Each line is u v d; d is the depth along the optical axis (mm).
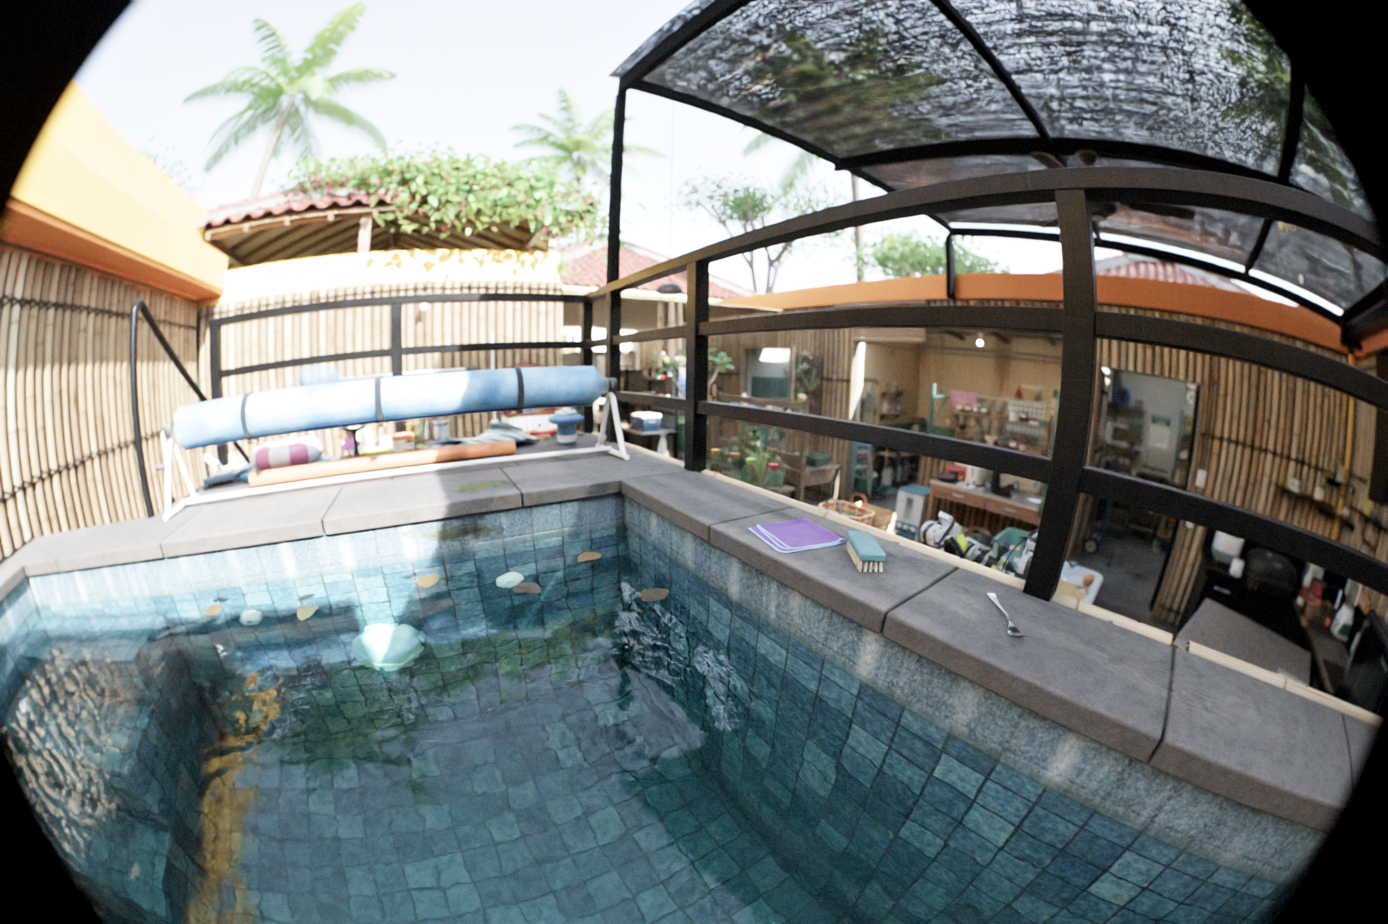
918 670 649
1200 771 209
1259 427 1451
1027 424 3246
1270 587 1162
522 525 1383
